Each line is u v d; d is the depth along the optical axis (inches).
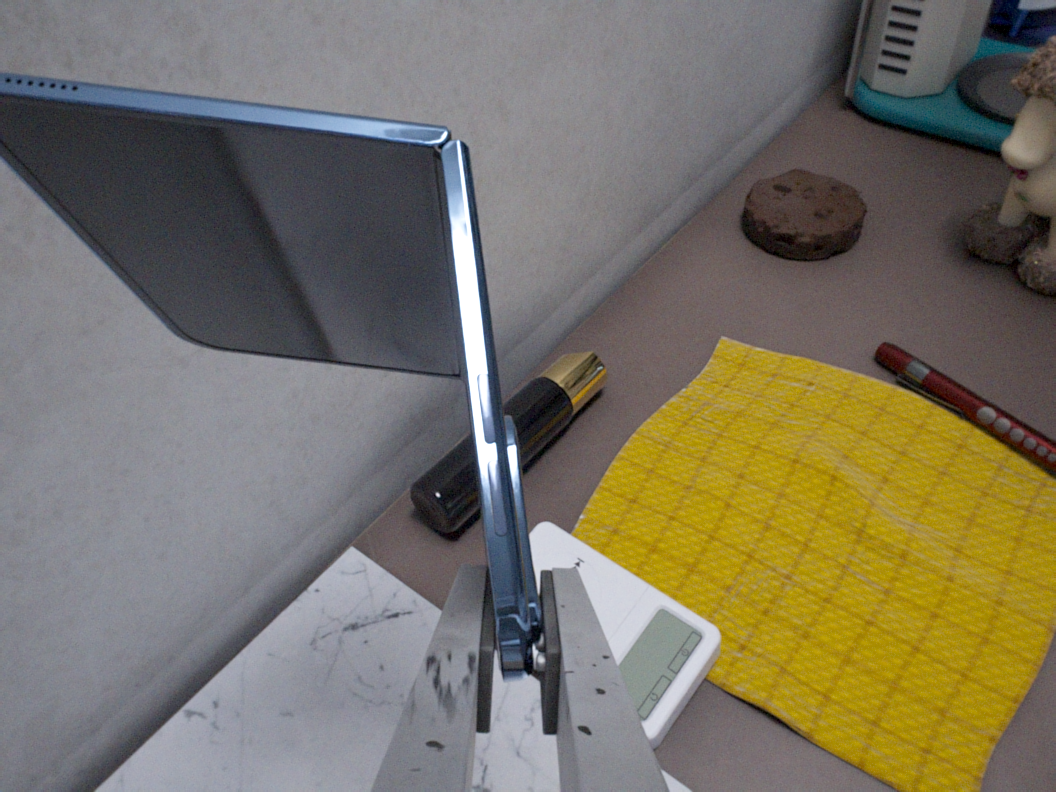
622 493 17.32
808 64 26.25
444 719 3.76
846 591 15.34
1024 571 15.44
